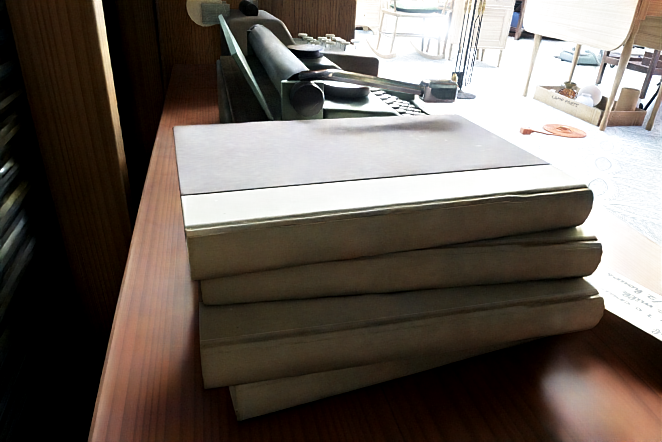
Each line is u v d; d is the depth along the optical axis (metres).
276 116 0.374
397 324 0.219
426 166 0.259
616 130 2.648
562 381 0.258
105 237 0.626
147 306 0.294
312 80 0.334
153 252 0.348
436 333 0.223
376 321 0.220
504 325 0.233
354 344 0.213
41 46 0.500
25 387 0.465
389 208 0.211
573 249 0.245
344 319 0.219
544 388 0.253
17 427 0.449
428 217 0.217
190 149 0.261
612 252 0.387
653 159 2.236
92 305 0.671
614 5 2.348
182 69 0.920
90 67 0.522
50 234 0.588
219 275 0.196
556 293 0.247
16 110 0.507
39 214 0.554
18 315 0.465
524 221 0.237
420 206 0.216
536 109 2.950
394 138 0.298
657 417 0.238
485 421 0.232
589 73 4.339
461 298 0.238
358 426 0.226
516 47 5.641
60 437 0.554
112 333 0.271
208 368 0.197
